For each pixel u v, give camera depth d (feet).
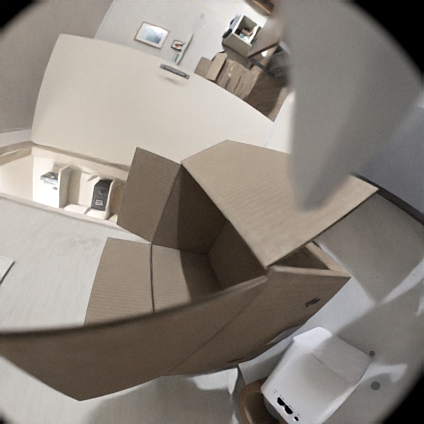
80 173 5.883
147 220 1.444
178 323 0.187
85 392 0.264
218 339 0.429
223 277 1.408
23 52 1.894
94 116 3.203
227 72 5.984
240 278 1.214
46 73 2.231
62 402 0.414
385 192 0.401
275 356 0.740
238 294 0.244
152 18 4.537
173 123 3.787
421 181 0.250
